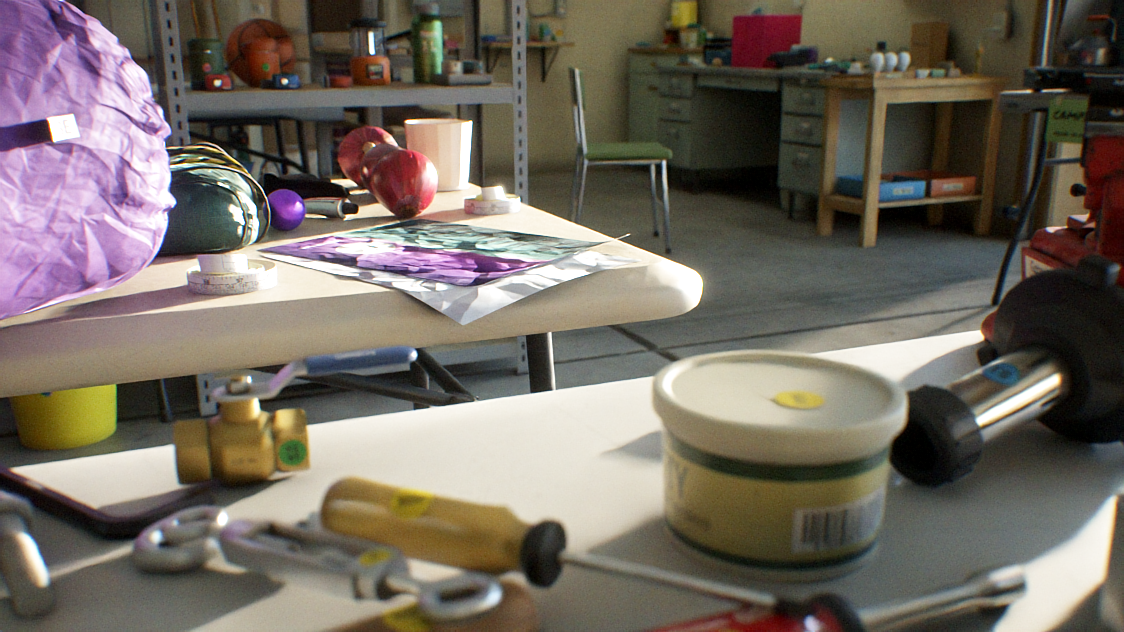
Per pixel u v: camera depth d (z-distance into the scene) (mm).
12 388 712
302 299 807
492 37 6893
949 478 451
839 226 5335
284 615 365
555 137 7463
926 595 349
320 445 517
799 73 5246
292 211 1074
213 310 781
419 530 351
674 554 406
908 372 625
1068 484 469
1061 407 495
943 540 417
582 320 870
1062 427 521
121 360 733
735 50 5891
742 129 6443
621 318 885
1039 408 475
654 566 397
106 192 749
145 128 779
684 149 6396
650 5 7504
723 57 6108
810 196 5790
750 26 5760
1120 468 486
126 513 444
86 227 741
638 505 449
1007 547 412
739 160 6489
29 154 694
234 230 977
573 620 361
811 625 311
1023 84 3595
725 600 316
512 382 2946
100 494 463
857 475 377
